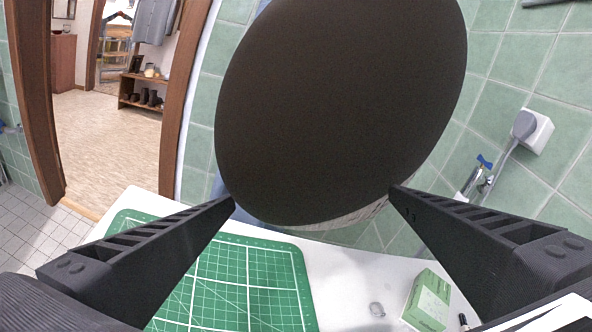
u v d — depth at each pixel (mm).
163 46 2010
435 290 219
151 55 2047
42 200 794
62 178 904
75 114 1625
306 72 59
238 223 265
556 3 179
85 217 908
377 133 75
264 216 112
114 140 1584
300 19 53
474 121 429
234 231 252
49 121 685
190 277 178
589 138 150
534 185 242
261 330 159
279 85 62
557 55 195
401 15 51
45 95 608
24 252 540
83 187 1052
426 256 489
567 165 183
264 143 73
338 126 69
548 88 220
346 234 842
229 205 120
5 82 437
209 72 543
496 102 358
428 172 581
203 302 162
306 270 235
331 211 113
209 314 155
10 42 357
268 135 71
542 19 213
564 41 178
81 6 1520
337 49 55
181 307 149
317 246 278
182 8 1781
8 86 448
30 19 378
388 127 75
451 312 227
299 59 57
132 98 1995
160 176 697
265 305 182
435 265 315
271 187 88
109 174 1261
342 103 64
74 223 836
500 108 345
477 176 347
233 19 471
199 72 543
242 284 194
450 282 285
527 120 231
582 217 147
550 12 194
